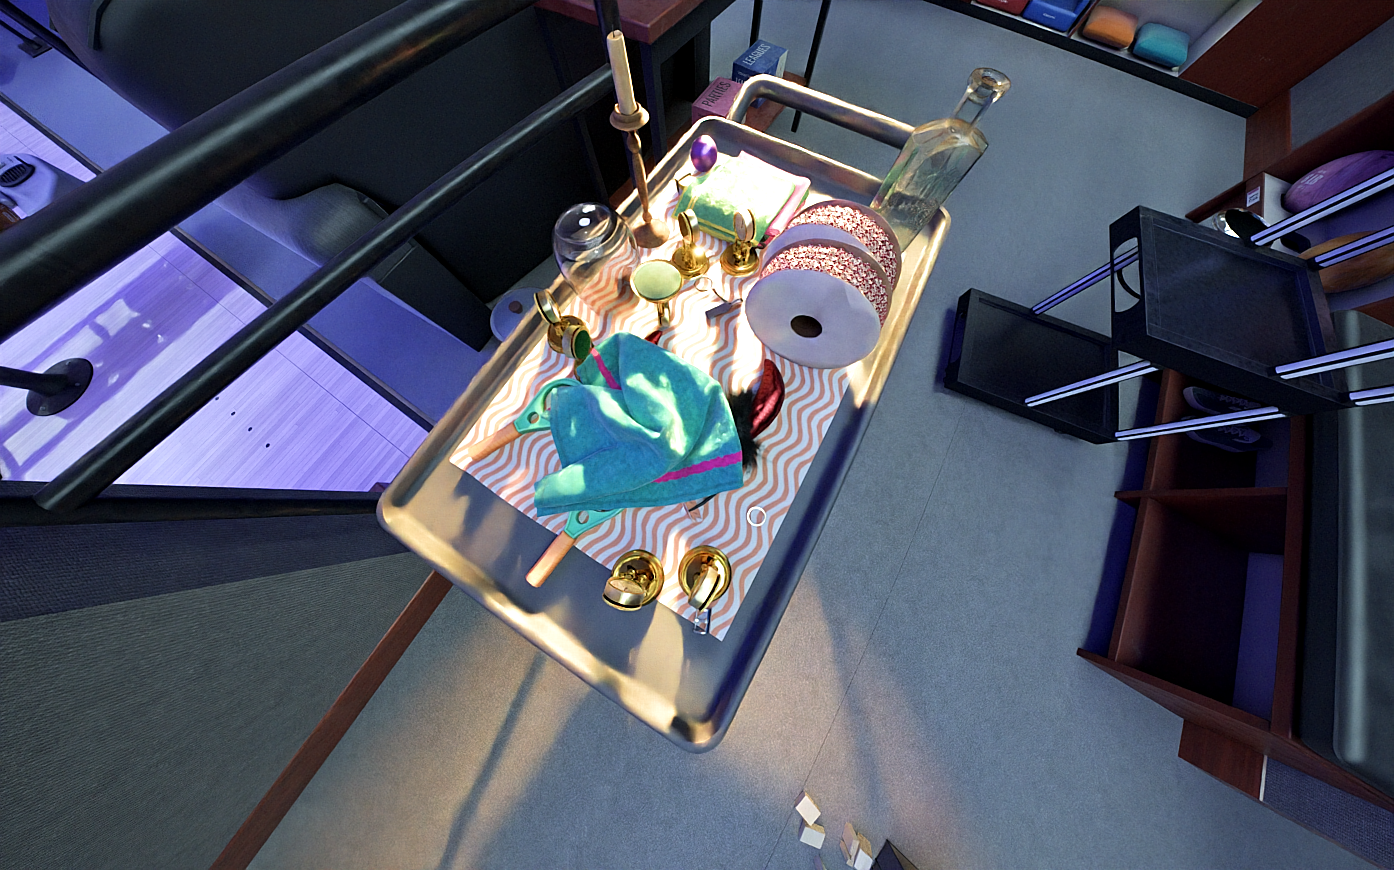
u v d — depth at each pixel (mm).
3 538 324
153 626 379
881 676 905
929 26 1862
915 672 907
